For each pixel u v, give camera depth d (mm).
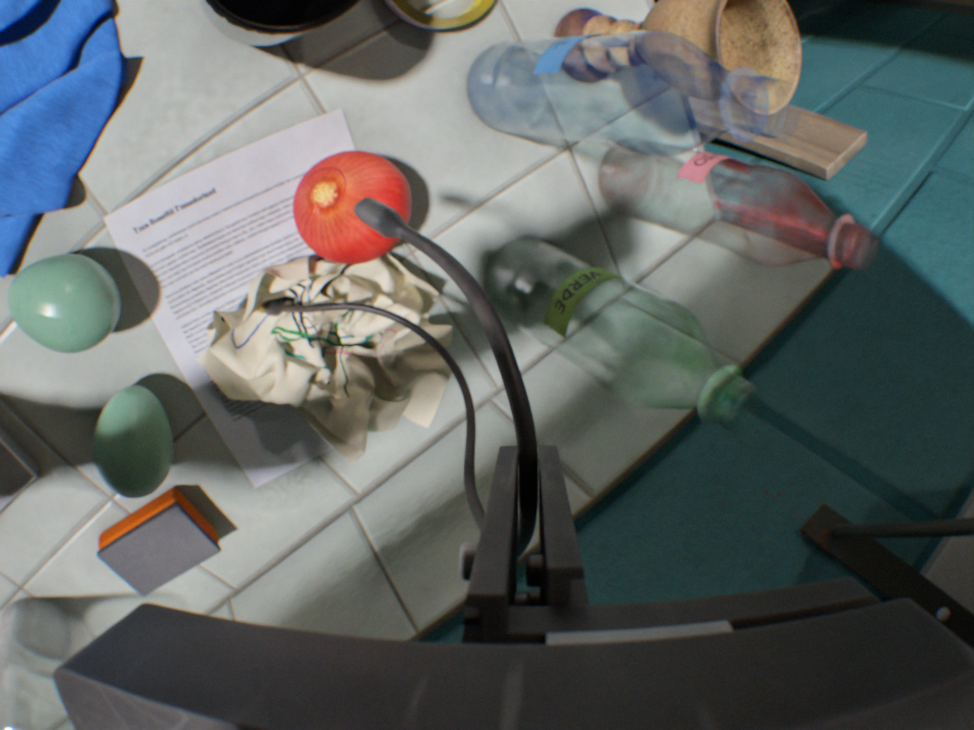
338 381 378
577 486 386
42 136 227
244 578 446
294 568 440
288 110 313
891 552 251
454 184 390
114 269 298
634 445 389
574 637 61
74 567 356
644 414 404
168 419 358
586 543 362
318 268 332
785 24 260
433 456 467
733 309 436
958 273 355
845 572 265
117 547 343
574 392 450
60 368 301
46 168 238
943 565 232
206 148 298
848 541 271
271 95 303
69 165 250
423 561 394
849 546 269
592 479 384
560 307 353
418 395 444
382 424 419
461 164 386
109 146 265
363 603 387
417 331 324
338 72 316
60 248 273
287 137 320
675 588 312
